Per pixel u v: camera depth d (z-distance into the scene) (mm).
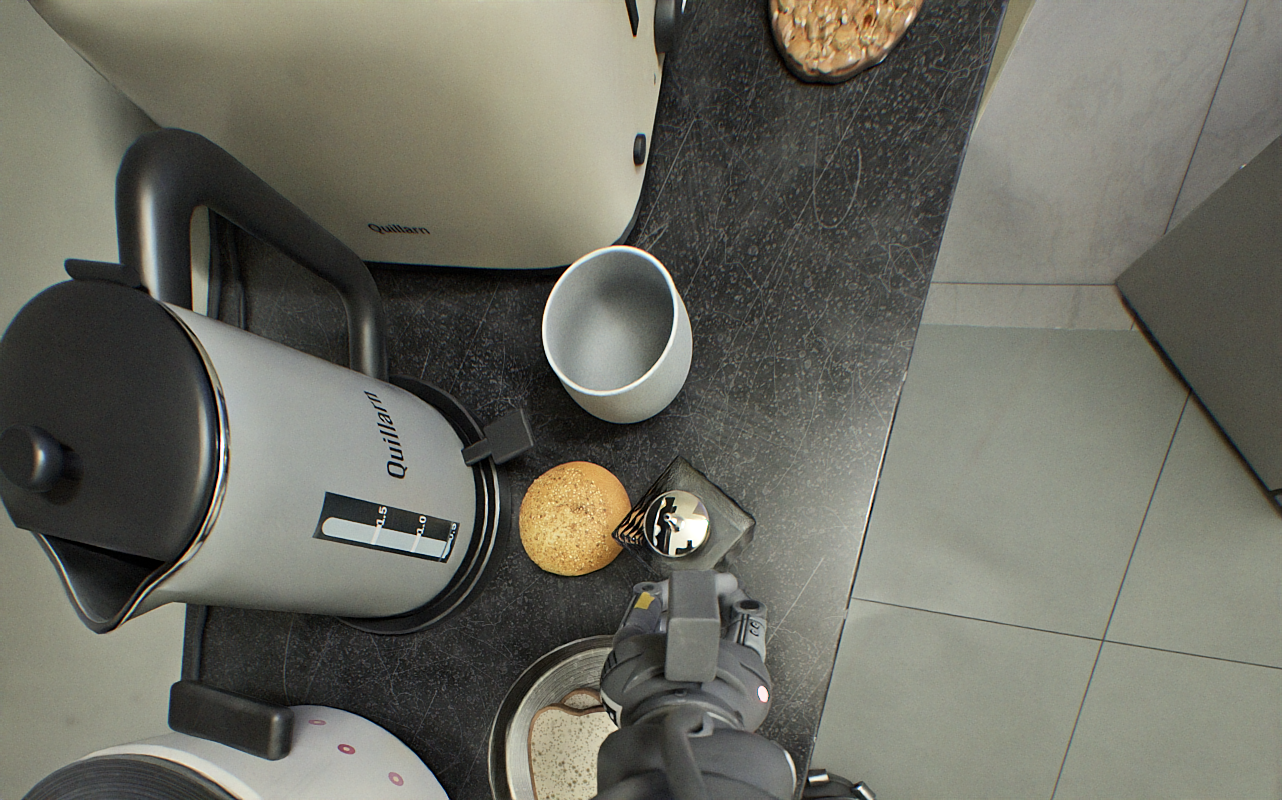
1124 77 967
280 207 292
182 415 228
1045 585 1051
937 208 340
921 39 336
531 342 412
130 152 241
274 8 241
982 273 1036
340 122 287
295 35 248
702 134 370
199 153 253
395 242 387
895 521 1107
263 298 468
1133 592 1019
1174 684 1015
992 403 1048
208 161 257
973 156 1026
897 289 348
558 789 407
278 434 257
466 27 236
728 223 370
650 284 349
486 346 421
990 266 1032
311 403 278
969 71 331
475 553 418
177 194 247
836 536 369
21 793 435
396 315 438
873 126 345
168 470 231
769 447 375
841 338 358
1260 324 819
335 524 295
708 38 364
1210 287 849
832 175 352
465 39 239
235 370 245
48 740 444
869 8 330
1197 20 941
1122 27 964
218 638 513
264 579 288
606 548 386
